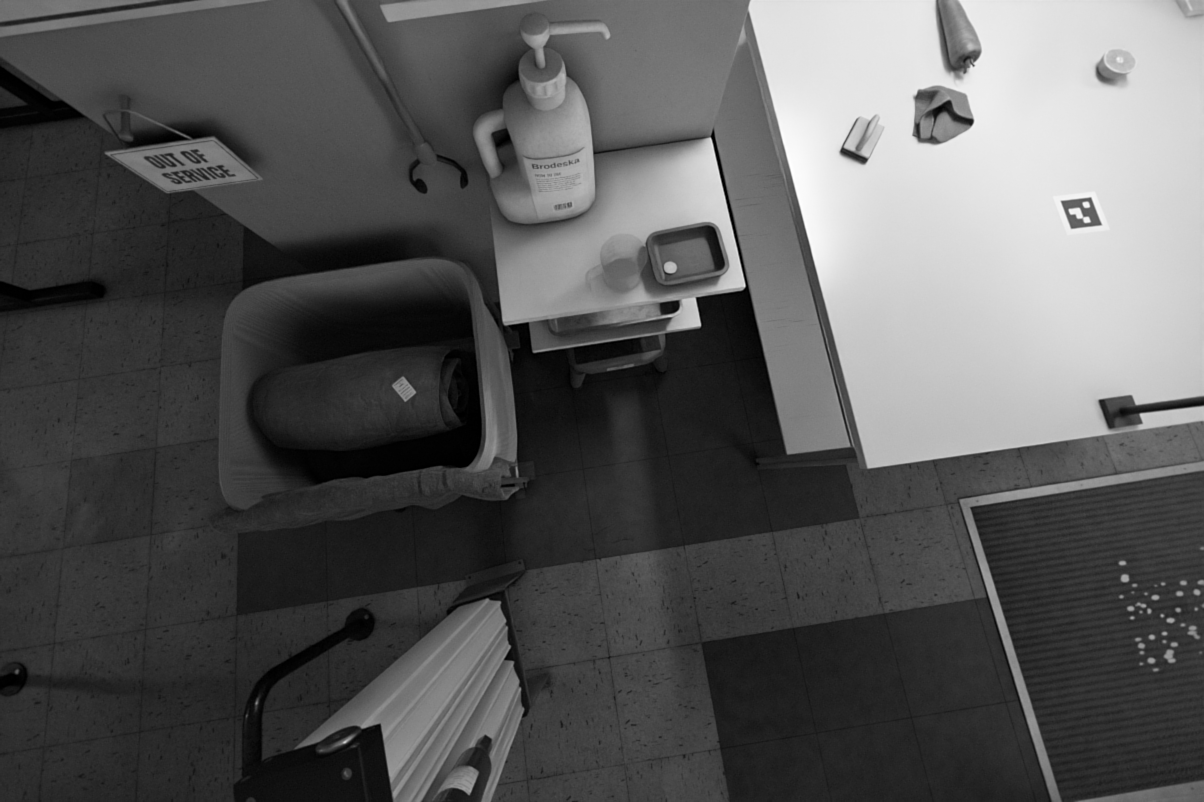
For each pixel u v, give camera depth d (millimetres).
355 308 1262
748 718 1539
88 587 1662
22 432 1787
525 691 1337
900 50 1175
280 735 1551
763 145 1740
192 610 1640
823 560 1640
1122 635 1568
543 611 1619
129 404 1804
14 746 1558
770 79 1163
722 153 1736
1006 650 1564
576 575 1643
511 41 711
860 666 1566
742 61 1823
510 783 1510
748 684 1560
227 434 1017
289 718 1562
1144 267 1040
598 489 1705
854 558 1639
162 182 832
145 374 1829
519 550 1664
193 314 1880
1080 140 1111
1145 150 1103
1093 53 1163
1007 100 1138
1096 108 1129
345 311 1270
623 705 1553
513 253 934
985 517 1656
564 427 1756
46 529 1708
